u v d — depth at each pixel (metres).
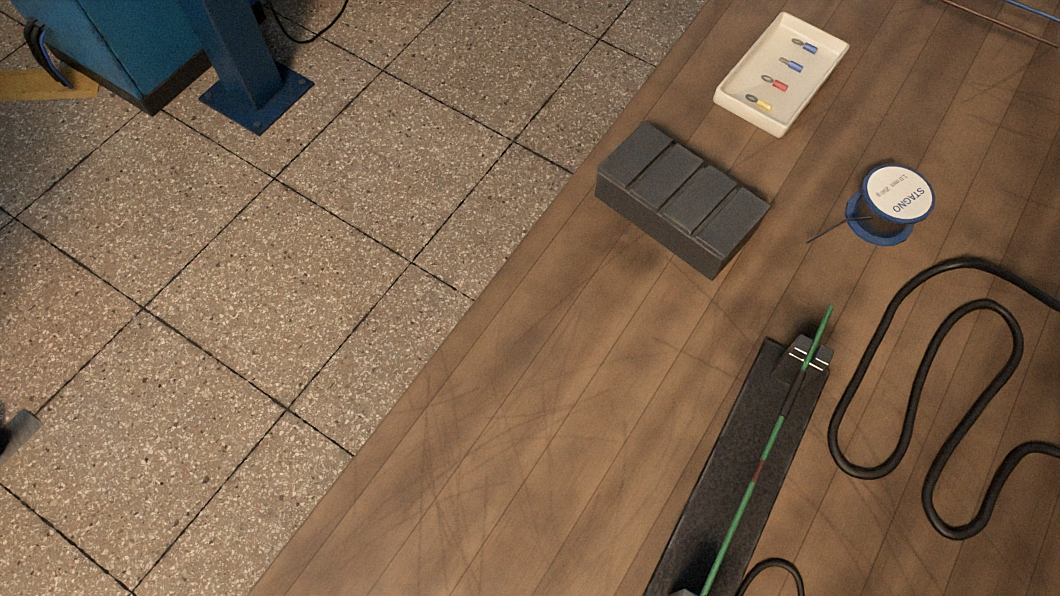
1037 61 0.666
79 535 1.327
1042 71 0.661
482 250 1.605
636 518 0.480
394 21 1.910
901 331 0.544
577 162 1.715
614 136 0.622
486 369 0.526
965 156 0.617
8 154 1.701
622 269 0.564
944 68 0.661
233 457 1.393
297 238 1.612
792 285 0.560
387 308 1.538
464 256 1.597
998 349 0.538
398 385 1.462
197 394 1.448
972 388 0.524
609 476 0.492
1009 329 0.546
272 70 1.730
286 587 0.459
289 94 1.785
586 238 0.576
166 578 1.296
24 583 1.290
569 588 0.461
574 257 0.568
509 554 0.469
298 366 1.477
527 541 0.473
